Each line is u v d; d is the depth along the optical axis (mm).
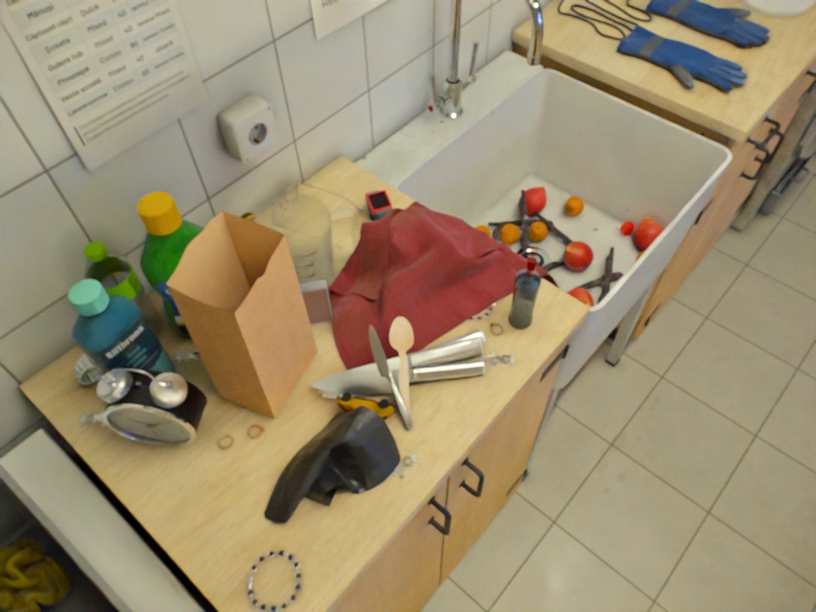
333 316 1060
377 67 1269
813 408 1962
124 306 871
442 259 1063
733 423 1936
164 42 891
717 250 2335
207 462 936
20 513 918
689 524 1763
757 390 2000
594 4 1633
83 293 822
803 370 2039
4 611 856
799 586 1670
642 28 1531
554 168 1719
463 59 1489
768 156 1676
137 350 916
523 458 1525
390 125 1407
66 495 963
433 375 990
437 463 929
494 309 1089
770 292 2220
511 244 1618
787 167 2325
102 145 900
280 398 966
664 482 1833
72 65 813
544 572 1695
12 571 857
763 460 1868
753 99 1407
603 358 2075
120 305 867
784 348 2088
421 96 1439
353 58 1202
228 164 1105
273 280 823
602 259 1604
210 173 1084
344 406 956
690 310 2181
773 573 1688
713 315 2168
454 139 1409
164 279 931
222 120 1023
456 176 1496
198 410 909
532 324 1069
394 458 922
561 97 1573
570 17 1610
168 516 891
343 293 1107
